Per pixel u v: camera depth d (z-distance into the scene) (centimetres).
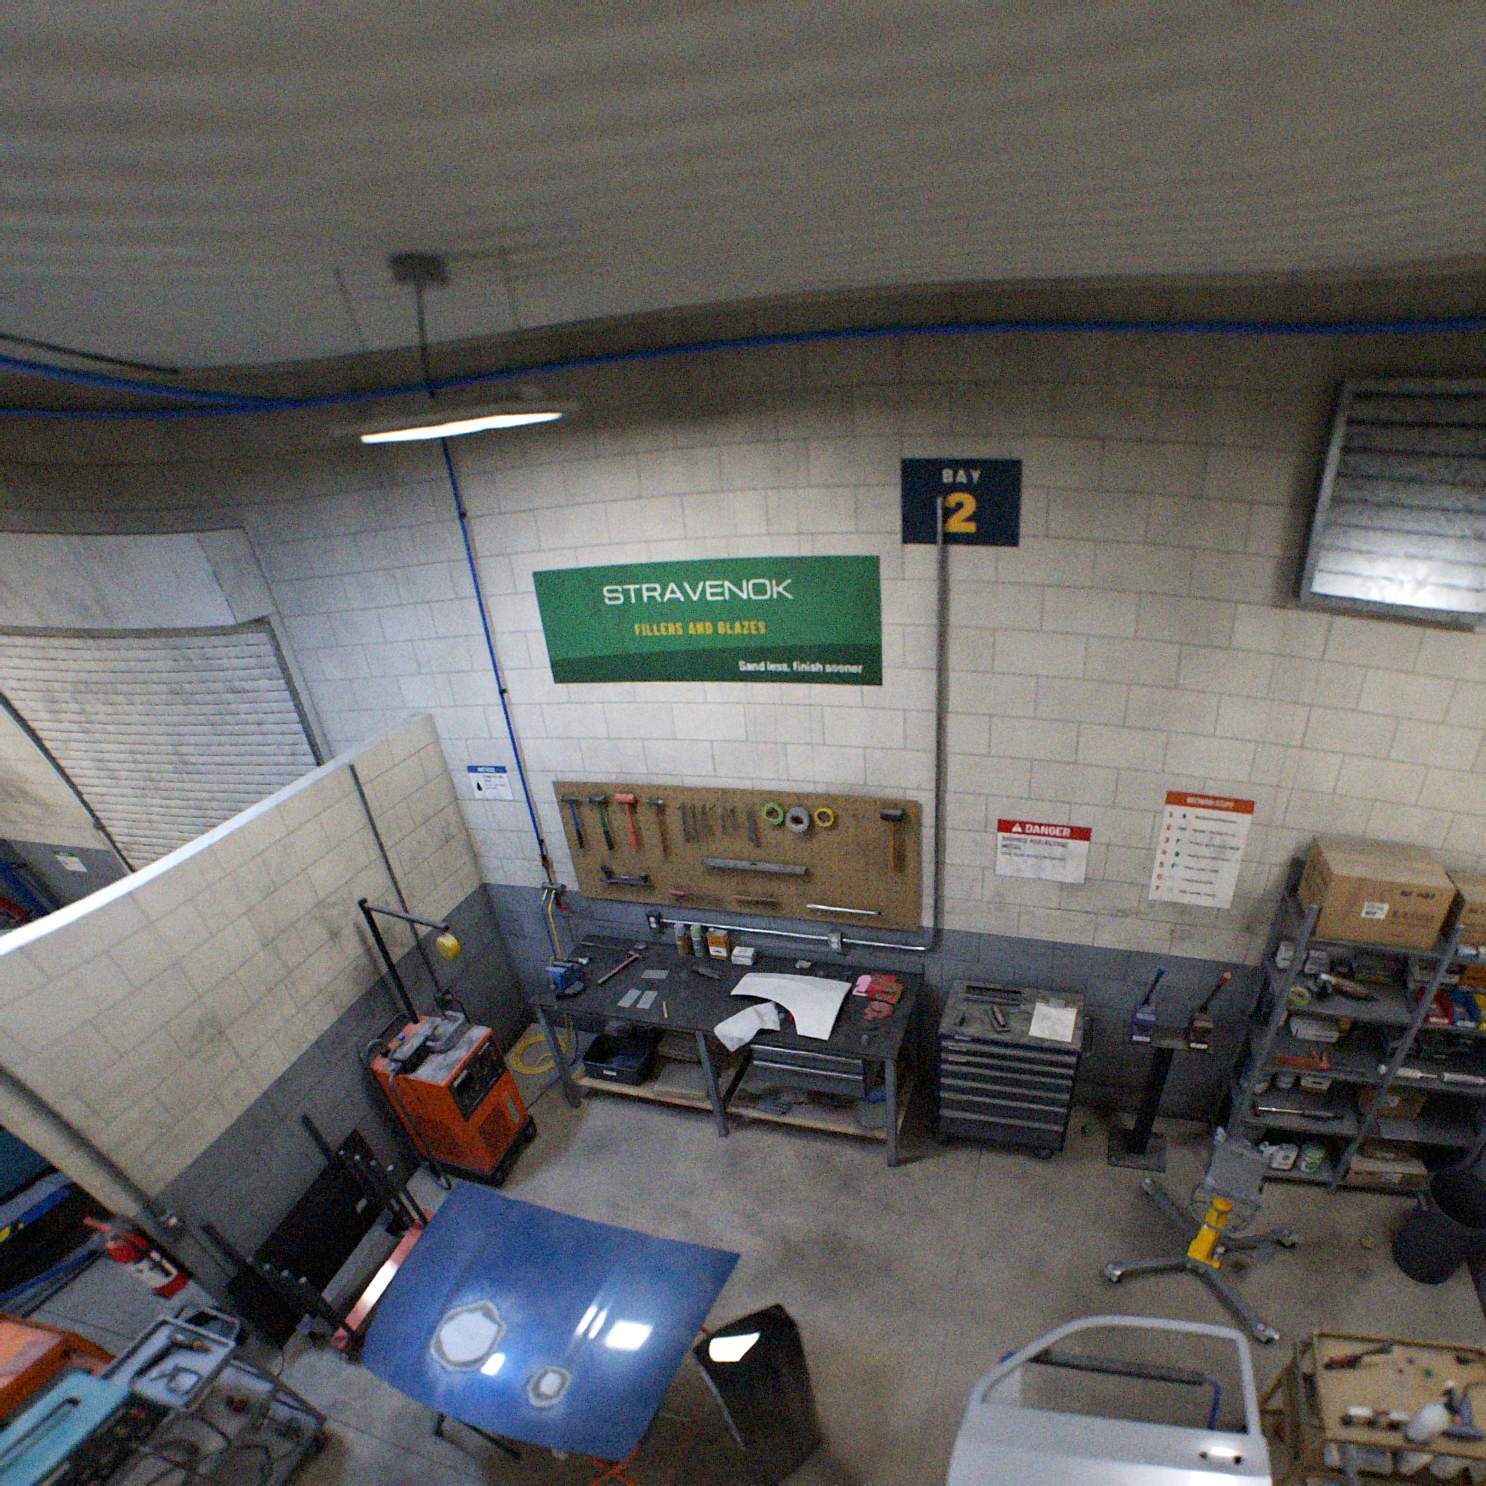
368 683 419.2
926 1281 400.8
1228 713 330.6
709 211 159.2
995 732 362.8
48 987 247.8
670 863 448.8
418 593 377.2
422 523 352.3
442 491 340.2
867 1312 387.2
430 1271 306.1
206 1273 315.8
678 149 131.2
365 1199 402.3
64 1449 224.0
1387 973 370.1
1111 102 116.8
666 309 275.8
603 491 328.0
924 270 231.3
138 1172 283.6
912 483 301.9
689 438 307.0
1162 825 370.6
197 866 296.4
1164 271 227.8
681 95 114.0
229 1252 324.0
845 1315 386.1
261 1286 333.0
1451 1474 255.1
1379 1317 365.5
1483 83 125.6
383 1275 375.5
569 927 502.1
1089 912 409.7
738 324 275.0
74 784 534.1
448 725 426.1
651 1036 514.7
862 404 286.3
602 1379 271.5
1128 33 103.2
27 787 555.7
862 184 149.5
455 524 349.8
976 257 215.5
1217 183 156.0
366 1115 413.6
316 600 391.3
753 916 462.0
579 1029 562.2
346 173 134.8
